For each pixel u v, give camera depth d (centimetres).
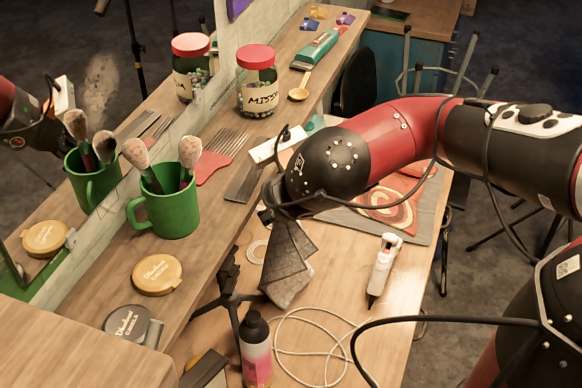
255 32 117.1
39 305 71.3
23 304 20.5
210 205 89.0
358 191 66.2
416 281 121.2
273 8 123.4
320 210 71.5
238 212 87.8
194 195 80.9
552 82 329.4
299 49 126.1
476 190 260.1
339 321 113.8
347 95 186.4
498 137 54.8
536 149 50.3
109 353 19.0
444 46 212.1
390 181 143.3
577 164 46.7
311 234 131.7
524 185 52.2
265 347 93.0
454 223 244.5
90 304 74.9
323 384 103.6
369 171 65.3
